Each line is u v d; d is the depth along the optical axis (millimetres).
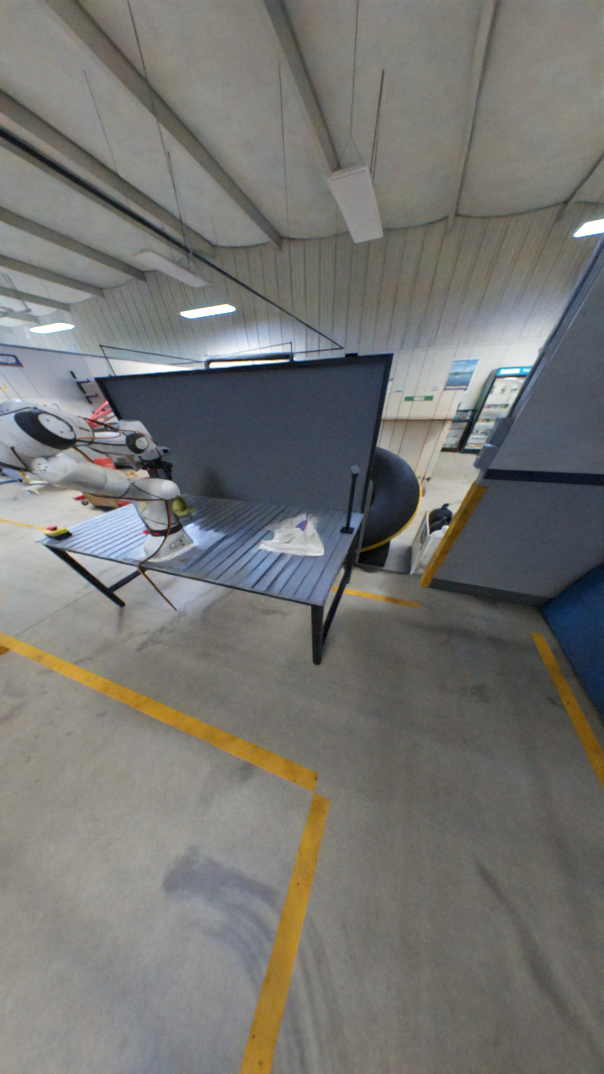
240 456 1328
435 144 2701
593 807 802
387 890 678
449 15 1788
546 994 555
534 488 1067
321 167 3057
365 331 5094
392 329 4944
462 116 2451
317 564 937
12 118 2505
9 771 923
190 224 4257
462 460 5109
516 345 4565
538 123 2435
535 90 2181
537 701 1082
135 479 836
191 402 1187
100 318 6577
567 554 1237
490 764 902
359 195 2172
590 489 1004
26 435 513
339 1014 543
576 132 2507
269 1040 523
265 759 933
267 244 4645
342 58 2036
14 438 513
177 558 982
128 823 800
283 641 1388
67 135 2820
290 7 1807
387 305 4726
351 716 1051
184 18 1839
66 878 710
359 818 795
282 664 1267
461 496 3296
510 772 882
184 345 6398
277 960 597
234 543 1094
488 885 680
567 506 1077
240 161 2996
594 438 887
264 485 1424
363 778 879
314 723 1032
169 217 4044
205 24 1868
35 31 1949
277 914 651
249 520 1302
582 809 799
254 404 1100
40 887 698
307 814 806
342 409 1004
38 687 1198
